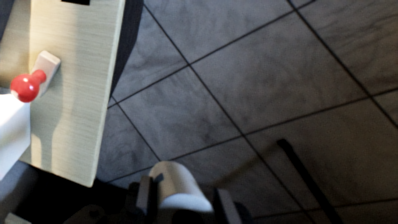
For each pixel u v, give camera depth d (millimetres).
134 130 1120
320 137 860
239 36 865
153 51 992
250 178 983
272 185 960
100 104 321
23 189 1281
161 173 171
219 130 977
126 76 1065
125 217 129
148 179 163
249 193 1000
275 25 820
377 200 855
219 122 969
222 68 913
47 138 372
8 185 1275
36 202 1029
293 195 942
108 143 1192
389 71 756
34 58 341
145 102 1064
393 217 852
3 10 314
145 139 1111
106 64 303
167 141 1073
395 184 826
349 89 798
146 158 1135
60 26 313
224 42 888
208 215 134
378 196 850
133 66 1041
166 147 1082
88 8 293
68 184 1221
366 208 871
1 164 310
